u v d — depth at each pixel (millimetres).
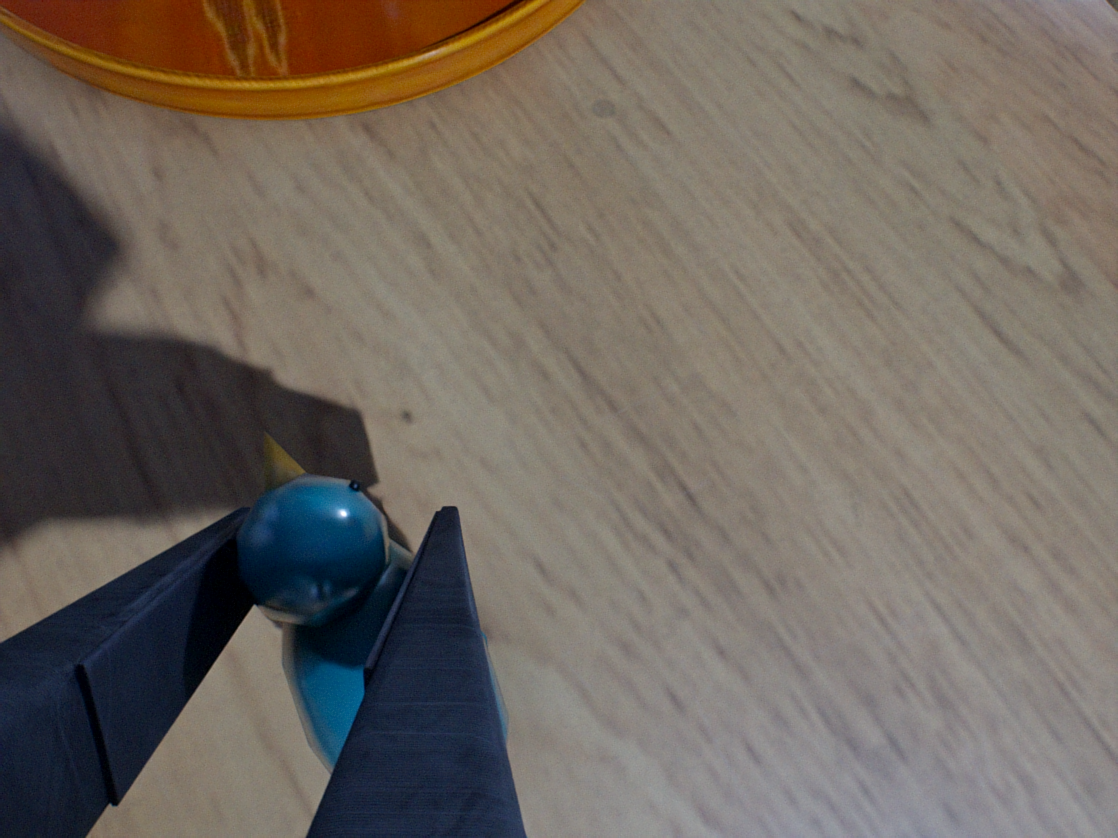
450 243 226
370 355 214
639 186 234
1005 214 235
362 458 205
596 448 208
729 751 185
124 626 102
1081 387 218
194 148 233
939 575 200
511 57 247
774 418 212
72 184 228
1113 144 245
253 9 244
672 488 205
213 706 185
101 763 96
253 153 233
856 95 247
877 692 191
